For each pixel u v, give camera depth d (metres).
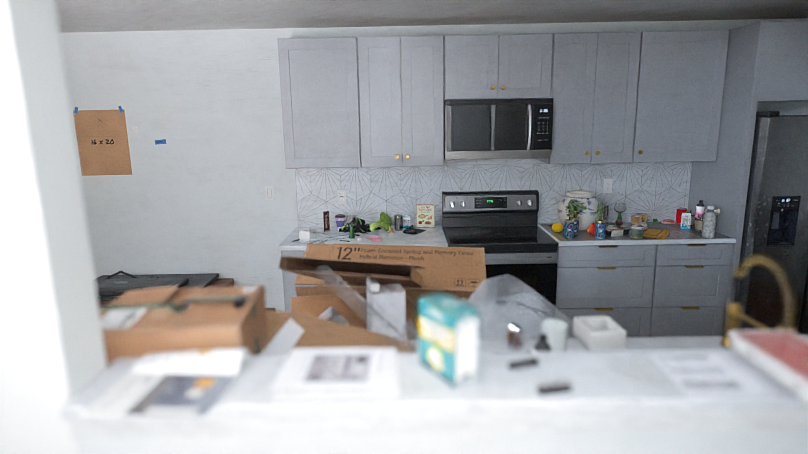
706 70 3.661
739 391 1.146
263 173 4.142
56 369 1.156
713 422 1.159
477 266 3.193
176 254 4.279
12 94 1.036
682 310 3.701
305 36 3.933
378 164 3.796
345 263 2.531
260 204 4.193
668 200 4.172
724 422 1.159
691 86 3.683
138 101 4.032
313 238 3.817
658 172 4.127
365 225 4.106
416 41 3.623
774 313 3.570
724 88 3.680
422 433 1.166
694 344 1.965
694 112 3.720
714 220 3.580
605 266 3.638
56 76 1.144
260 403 1.135
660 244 3.611
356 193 4.168
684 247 3.608
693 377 1.211
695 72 3.664
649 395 1.139
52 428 1.185
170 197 4.183
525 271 3.607
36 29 1.084
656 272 3.645
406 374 1.251
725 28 3.913
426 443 1.190
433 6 3.234
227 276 4.315
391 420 1.160
